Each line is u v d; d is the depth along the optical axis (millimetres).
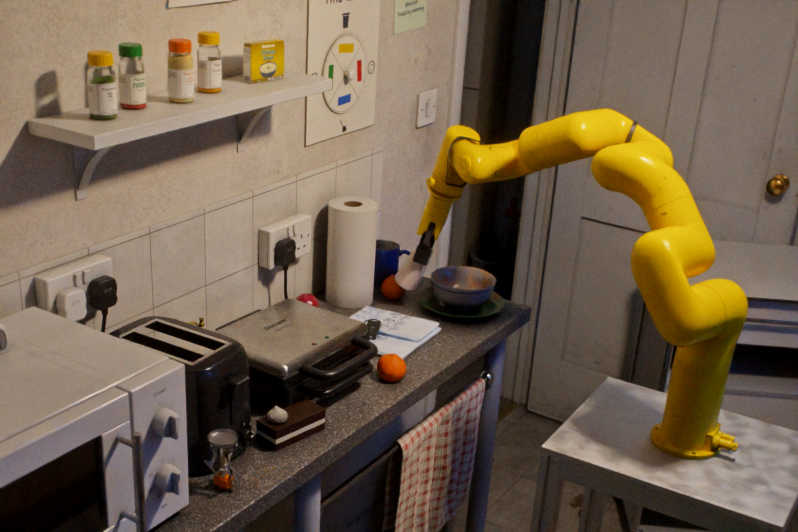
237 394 1734
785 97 2995
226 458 1678
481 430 2558
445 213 2232
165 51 1845
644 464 1841
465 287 2459
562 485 1928
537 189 3612
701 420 1844
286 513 2640
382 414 1959
